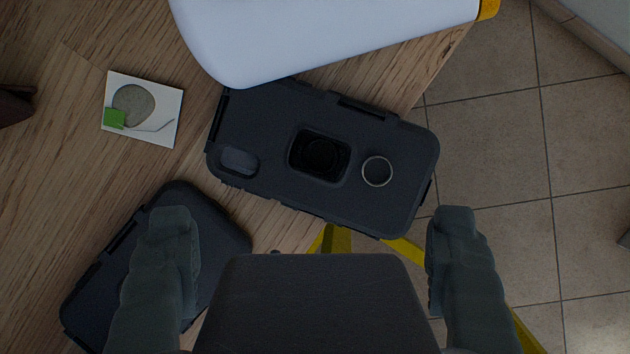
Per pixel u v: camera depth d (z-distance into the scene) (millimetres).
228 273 71
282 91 303
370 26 224
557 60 1162
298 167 306
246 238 326
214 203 325
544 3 1104
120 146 333
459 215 168
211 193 334
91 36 323
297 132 304
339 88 316
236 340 54
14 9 323
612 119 1174
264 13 216
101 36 322
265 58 236
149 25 319
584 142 1188
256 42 227
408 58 310
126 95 319
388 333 56
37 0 321
